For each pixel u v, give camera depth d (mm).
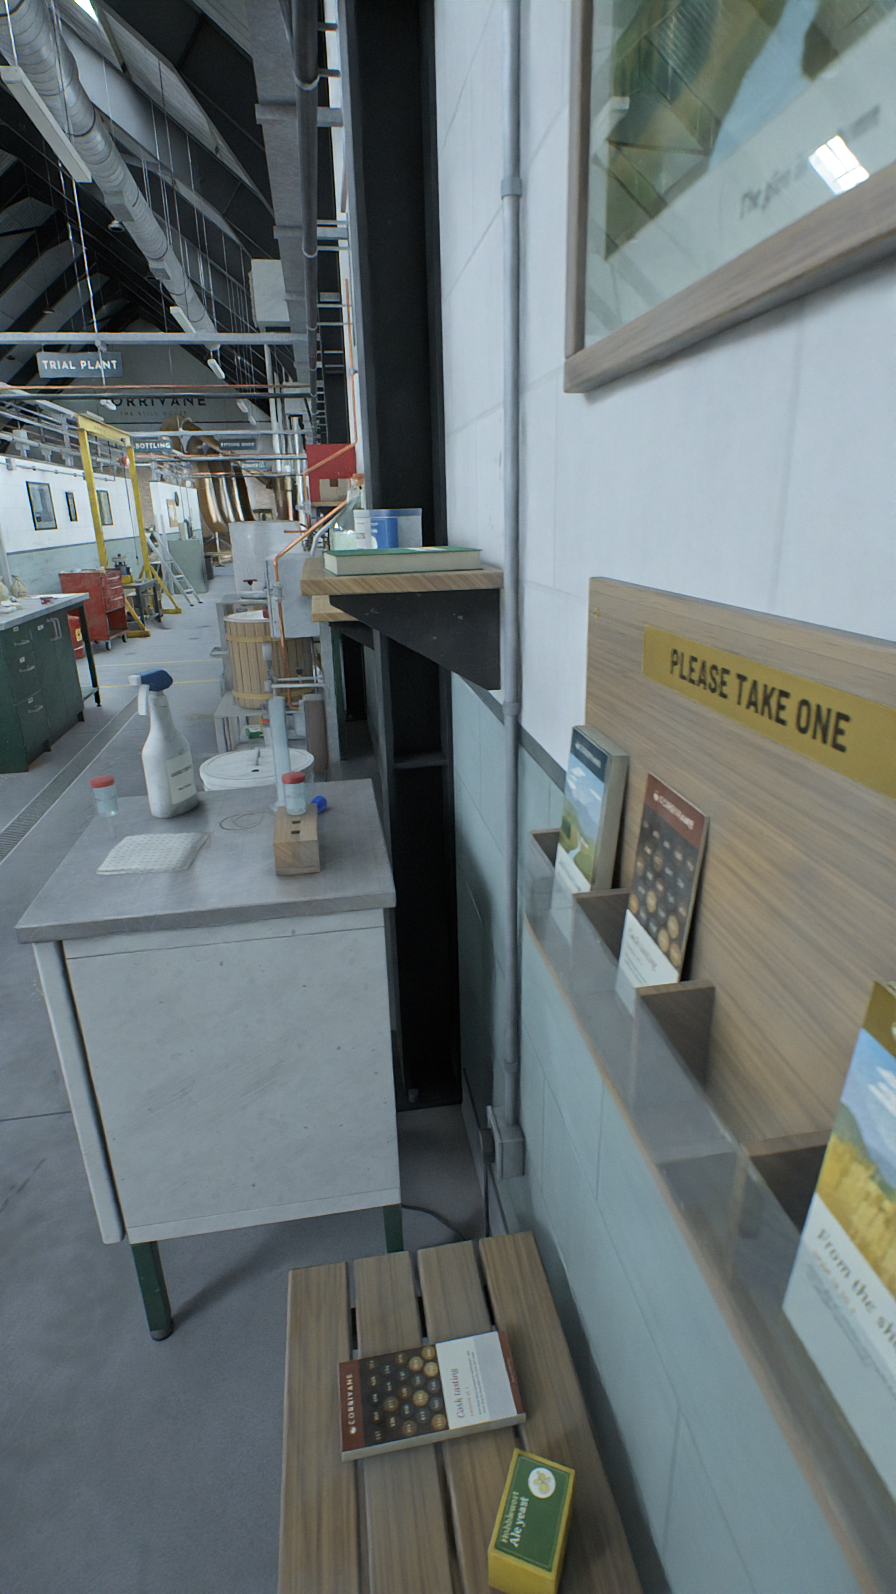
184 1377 1382
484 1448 871
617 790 666
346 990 1266
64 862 1333
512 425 951
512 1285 1055
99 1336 1455
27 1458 1266
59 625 5325
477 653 1176
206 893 1211
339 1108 1341
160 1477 1237
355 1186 1403
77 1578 1119
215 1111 1302
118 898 1202
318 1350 978
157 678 1459
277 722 3455
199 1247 1630
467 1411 893
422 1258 1096
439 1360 948
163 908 1168
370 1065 1322
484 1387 917
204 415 40248
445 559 1092
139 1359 1414
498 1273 1072
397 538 1229
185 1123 1301
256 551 3836
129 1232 1356
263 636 3450
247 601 3859
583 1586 756
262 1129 1330
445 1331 997
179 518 16598
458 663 1177
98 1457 1266
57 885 1250
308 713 2865
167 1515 1189
